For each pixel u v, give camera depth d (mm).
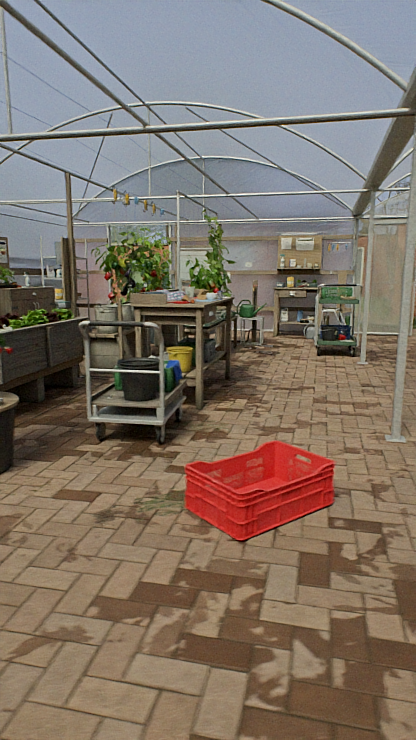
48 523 2241
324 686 1371
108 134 3486
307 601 1716
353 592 1768
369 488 2612
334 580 1831
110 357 5505
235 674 1406
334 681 1384
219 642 1525
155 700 1325
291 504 2251
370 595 1747
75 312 5228
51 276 9036
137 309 4065
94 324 2989
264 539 2108
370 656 1478
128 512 2344
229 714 1280
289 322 8937
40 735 1224
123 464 2933
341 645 1514
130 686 1363
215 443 3294
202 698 1329
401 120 3392
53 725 1250
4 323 4459
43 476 2757
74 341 4711
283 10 3088
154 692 1344
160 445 3254
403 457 3066
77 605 1692
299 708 1297
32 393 4307
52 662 1451
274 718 1269
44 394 4393
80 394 4561
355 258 8867
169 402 3265
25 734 1227
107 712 1284
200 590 1773
